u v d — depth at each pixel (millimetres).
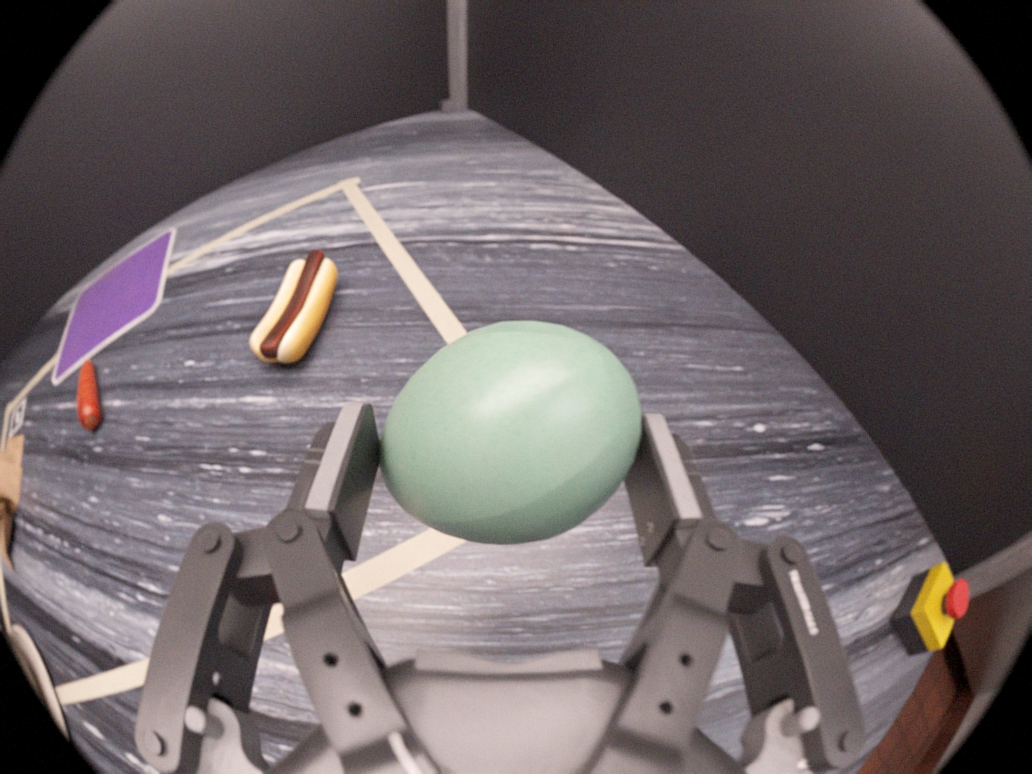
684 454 105
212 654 52
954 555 257
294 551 69
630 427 95
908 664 214
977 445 220
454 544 305
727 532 80
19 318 384
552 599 284
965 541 240
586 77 486
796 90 260
